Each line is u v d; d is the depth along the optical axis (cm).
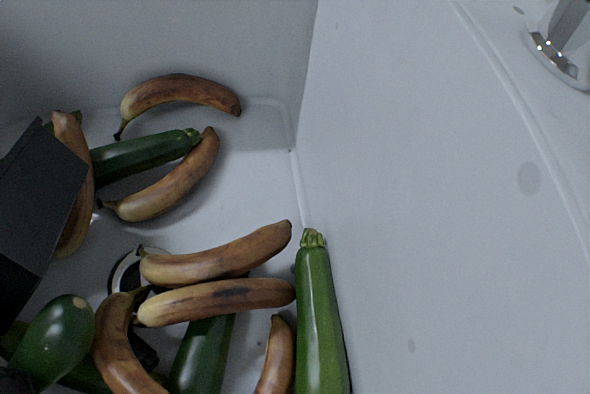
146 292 37.3
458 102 17.7
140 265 35.5
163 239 40.8
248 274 38.0
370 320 29.0
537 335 13.0
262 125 50.7
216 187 45.1
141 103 43.6
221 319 33.7
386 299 26.3
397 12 22.4
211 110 50.7
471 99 16.7
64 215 27.7
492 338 15.7
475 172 16.9
